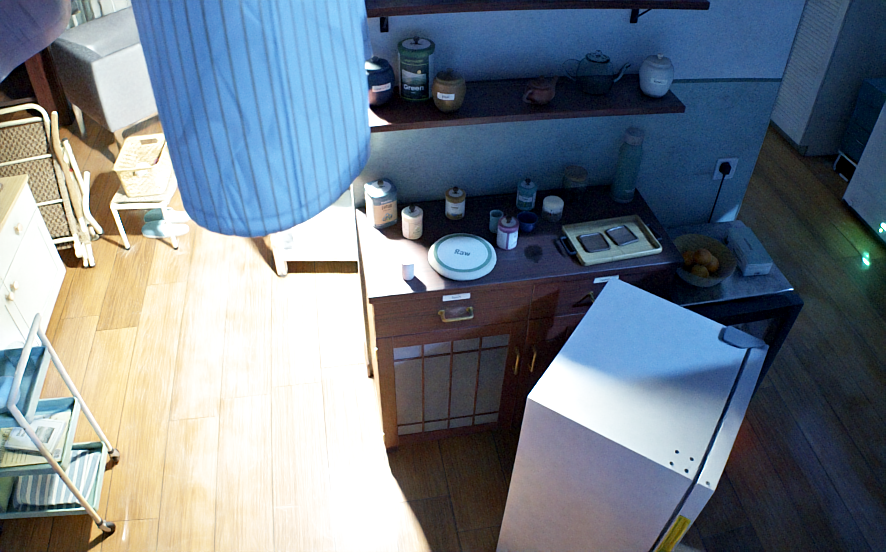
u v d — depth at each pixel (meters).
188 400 2.457
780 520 2.051
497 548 1.979
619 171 1.964
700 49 1.818
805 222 3.306
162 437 2.326
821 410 2.390
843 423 2.338
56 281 2.799
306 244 2.919
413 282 1.760
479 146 1.937
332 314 2.807
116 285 2.938
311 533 2.062
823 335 2.691
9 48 0.434
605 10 1.697
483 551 2.018
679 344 1.543
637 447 1.330
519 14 1.672
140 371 2.559
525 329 1.925
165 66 0.302
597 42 1.760
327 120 0.348
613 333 1.573
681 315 1.616
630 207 2.014
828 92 3.510
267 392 2.494
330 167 0.376
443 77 1.587
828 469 2.189
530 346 1.983
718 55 1.840
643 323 1.597
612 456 1.377
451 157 1.948
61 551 1.963
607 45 1.771
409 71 1.626
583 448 1.422
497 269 1.799
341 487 2.193
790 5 1.752
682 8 1.495
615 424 1.375
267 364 2.598
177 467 2.233
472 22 1.669
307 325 2.759
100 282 2.953
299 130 0.330
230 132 0.318
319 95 0.330
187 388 2.500
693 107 1.956
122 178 2.885
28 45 0.455
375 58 1.600
